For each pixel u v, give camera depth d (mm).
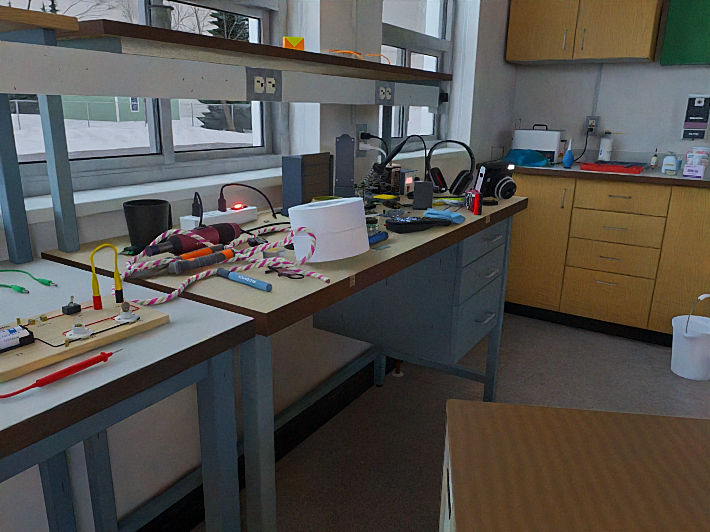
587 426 685
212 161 1628
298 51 1256
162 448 1471
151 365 642
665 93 3107
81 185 1294
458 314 1670
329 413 2165
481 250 1758
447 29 2887
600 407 2308
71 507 1191
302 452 1964
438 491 1779
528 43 3139
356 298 1856
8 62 778
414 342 1772
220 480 826
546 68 3409
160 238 1072
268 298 868
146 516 1394
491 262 1870
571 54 3034
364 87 1572
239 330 762
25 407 544
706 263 2675
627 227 2826
